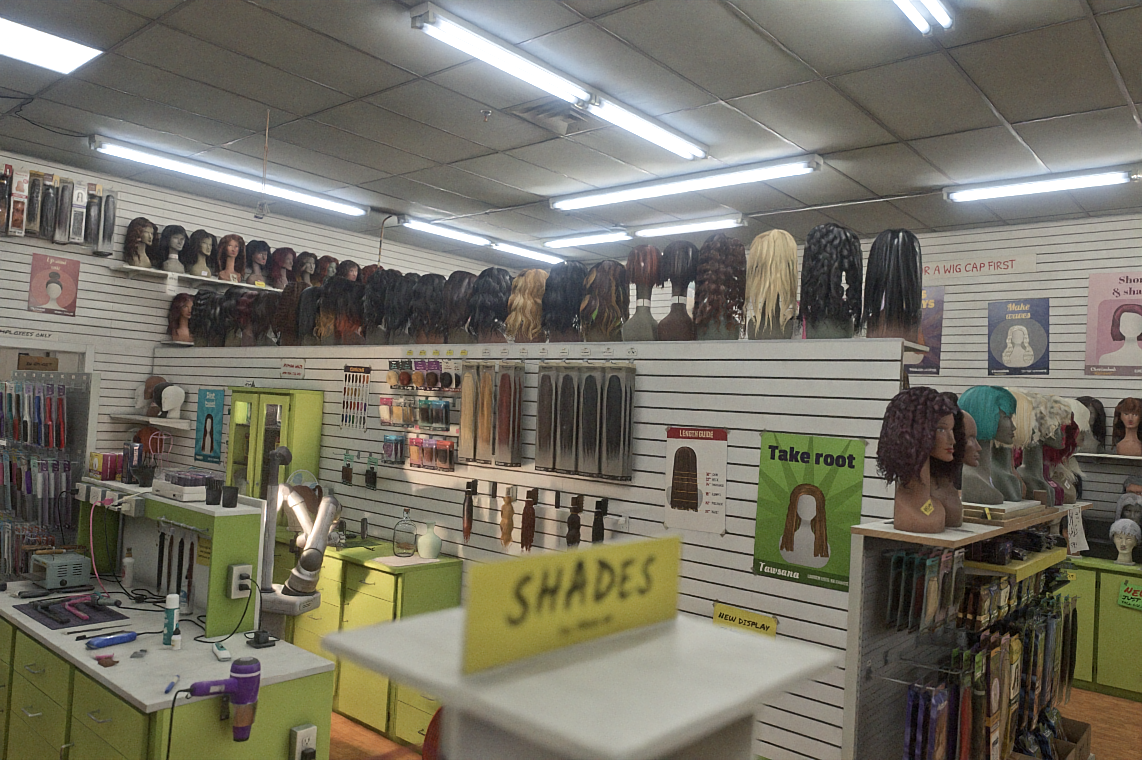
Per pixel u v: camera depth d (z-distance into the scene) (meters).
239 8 4.003
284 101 5.234
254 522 3.152
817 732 3.334
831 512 3.346
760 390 3.589
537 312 4.659
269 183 7.208
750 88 4.618
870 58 4.159
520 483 4.494
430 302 5.226
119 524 3.982
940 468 2.912
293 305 6.366
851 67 4.278
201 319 7.353
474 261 10.599
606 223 8.023
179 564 3.138
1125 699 5.808
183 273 7.653
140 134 6.110
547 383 4.225
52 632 2.991
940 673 2.978
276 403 5.709
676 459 3.845
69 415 4.107
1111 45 3.880
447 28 3.904
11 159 6.768
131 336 7.497
